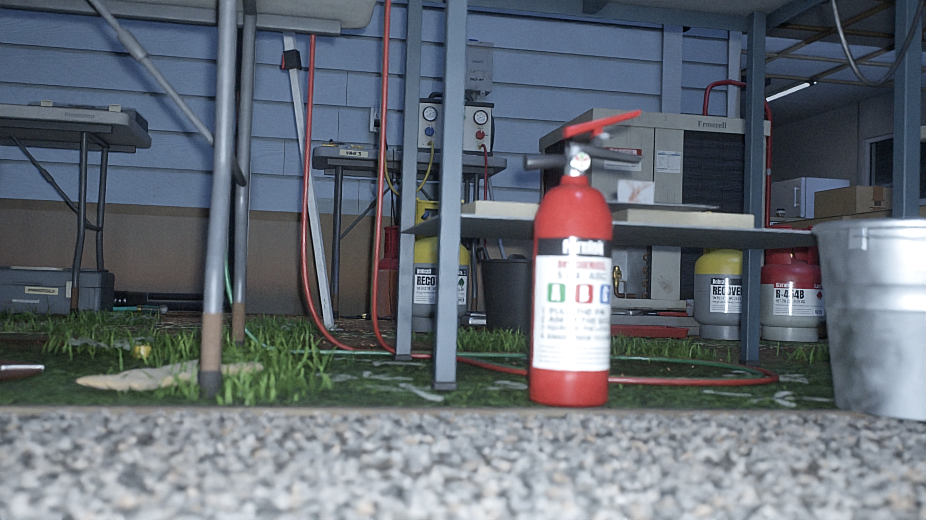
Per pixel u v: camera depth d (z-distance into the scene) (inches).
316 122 168.35
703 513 24.99
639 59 181.27
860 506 26.83
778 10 76.38
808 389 59.78
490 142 158.62
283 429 36.93
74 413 39.12
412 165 71.02
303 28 70.13
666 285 133.57
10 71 157.94
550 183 154.82
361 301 169.85
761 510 25.92
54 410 39.07
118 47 161.56
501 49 176.06
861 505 26.96
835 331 48.03
